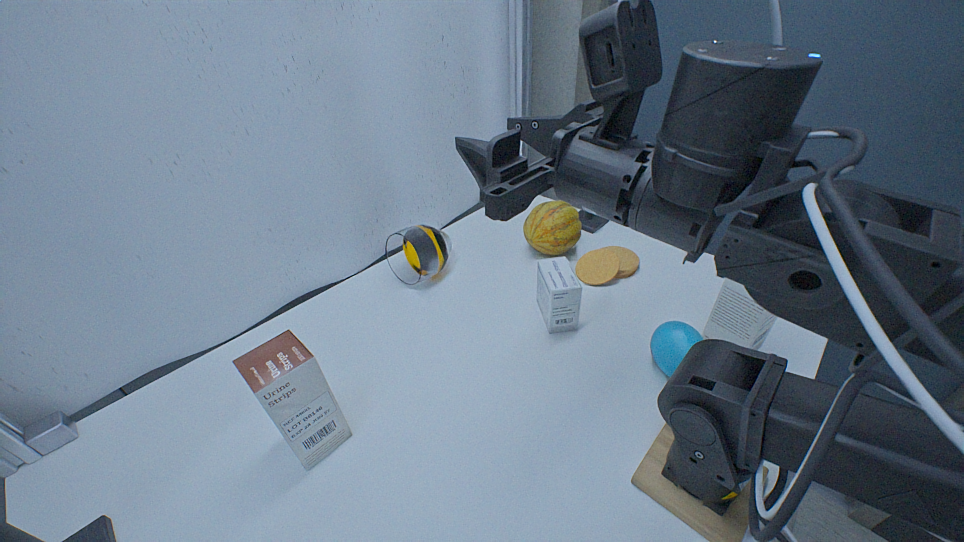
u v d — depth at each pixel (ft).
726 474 0.916
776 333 1.660
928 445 0.698
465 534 1.104
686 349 1.387
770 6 0.654
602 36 0.710
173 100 1.328
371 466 1.271
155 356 1.620
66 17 1.083
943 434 0.709
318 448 1.262
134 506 1.201
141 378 2.094
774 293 0.662
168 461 1.313
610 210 0.851
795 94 0.583
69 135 1.178
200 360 1.670
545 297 1.687
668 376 1.452
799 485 0.649
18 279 1.243
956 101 2.264
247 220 1.660
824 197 0.566
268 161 1.628
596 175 0.836
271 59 1.471
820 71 2.594
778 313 0.694
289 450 1.327
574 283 1.595
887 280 0.492
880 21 2.317
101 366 1.497
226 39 1.373
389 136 1.995
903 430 0.731
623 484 1.195
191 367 1.640
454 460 1.276
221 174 1.521
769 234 0.636
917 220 0.632
